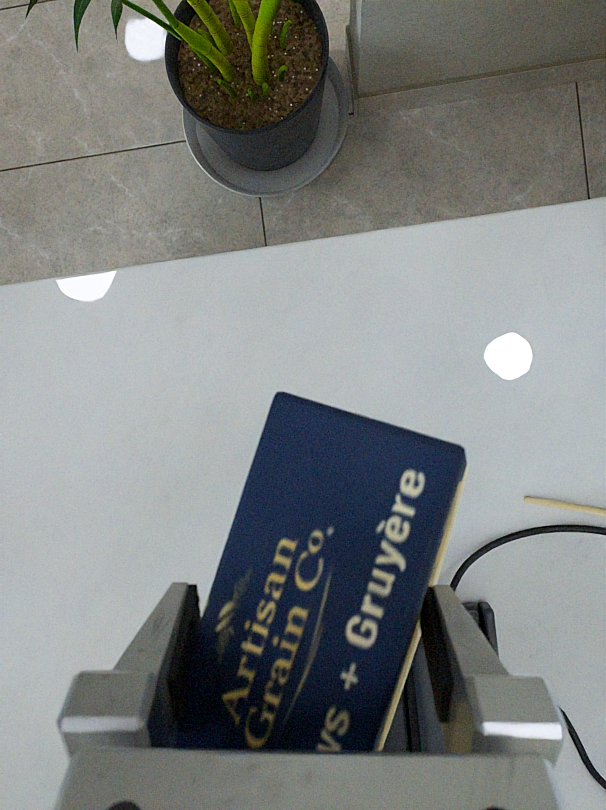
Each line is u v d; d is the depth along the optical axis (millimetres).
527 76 1073
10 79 1202
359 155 1157
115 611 440
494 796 90
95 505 438
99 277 430
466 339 412
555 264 406
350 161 1158
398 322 415
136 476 434
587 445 409
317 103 975
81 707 107
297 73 950
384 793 90
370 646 125
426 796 90
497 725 103
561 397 409
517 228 407
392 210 1156
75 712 106
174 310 427
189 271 425
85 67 1190
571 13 907
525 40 967
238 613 134
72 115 1196
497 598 418
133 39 1180
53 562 442
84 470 437
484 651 123
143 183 1191
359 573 128
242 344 424
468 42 952
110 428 434
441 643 131
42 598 444
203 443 430
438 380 415
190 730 134
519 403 412
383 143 1152
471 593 420
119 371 432
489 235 408
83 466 437
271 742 128
